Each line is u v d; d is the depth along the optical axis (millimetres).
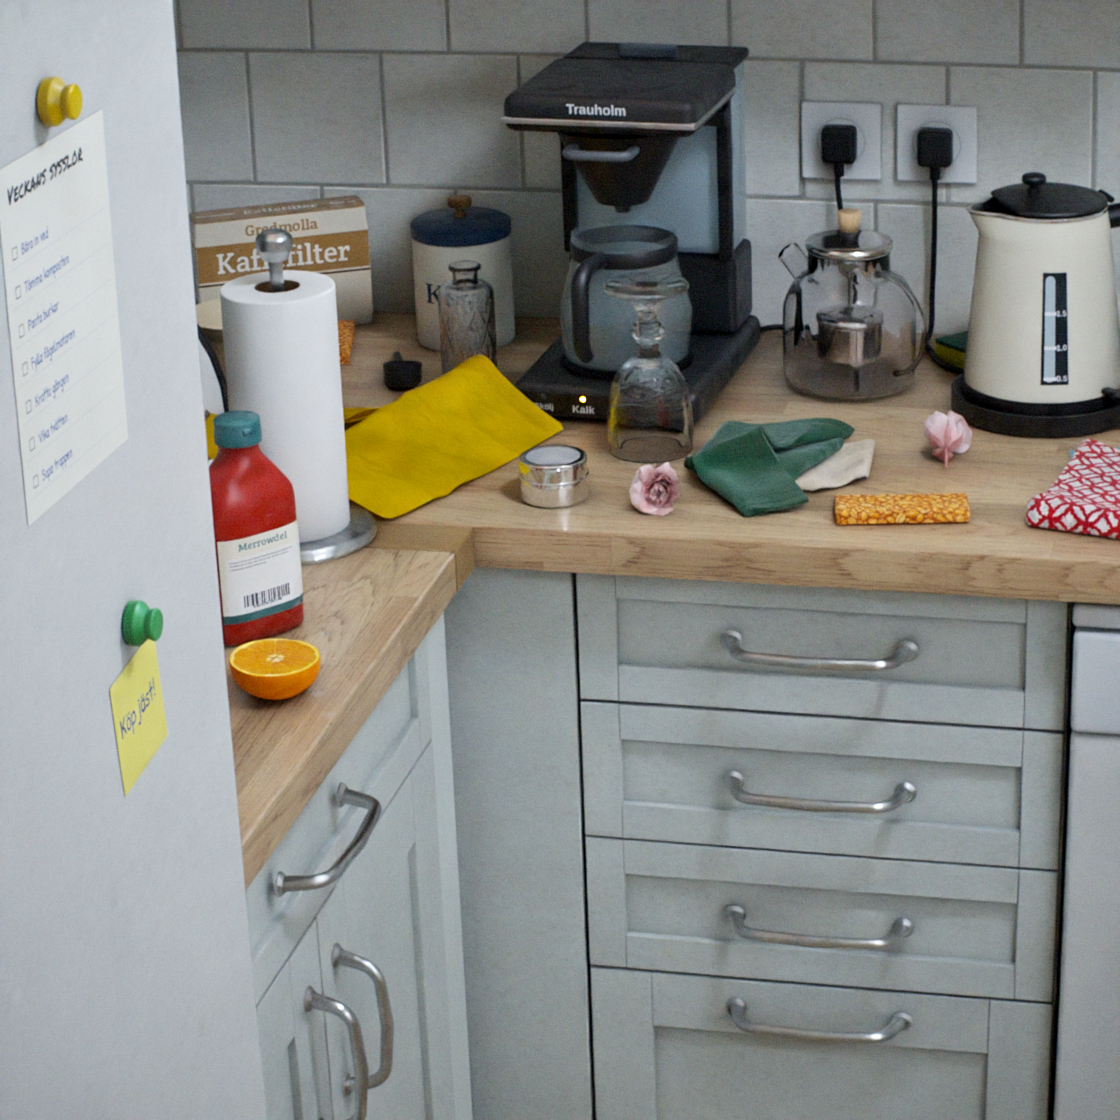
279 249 2633
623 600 2804
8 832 1653
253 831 2215
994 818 2799
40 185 1640
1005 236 2890
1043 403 2917
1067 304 2889
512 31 3224
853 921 2875
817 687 2782
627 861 2900
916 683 2761
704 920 2913
